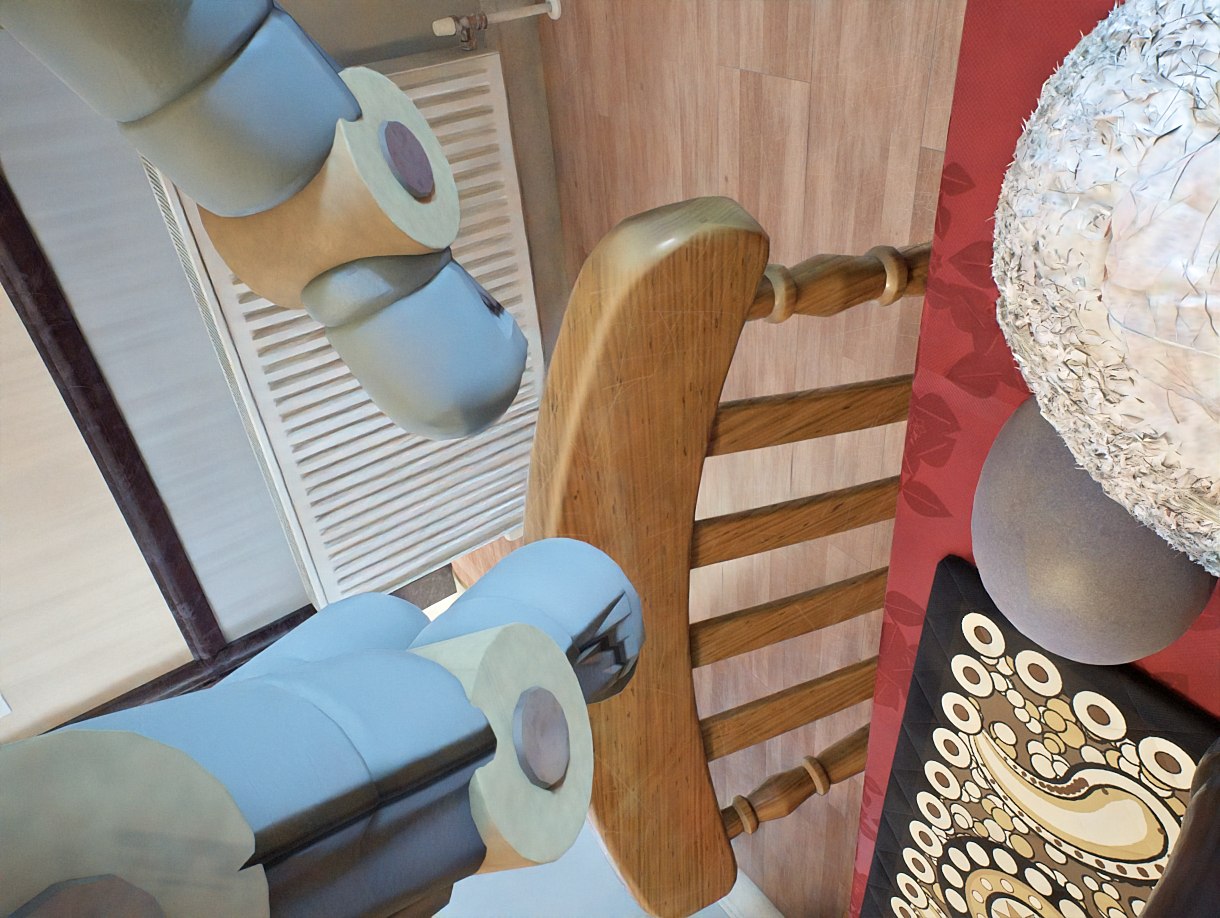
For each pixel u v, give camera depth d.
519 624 0.055
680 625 0.495
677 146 1.548
